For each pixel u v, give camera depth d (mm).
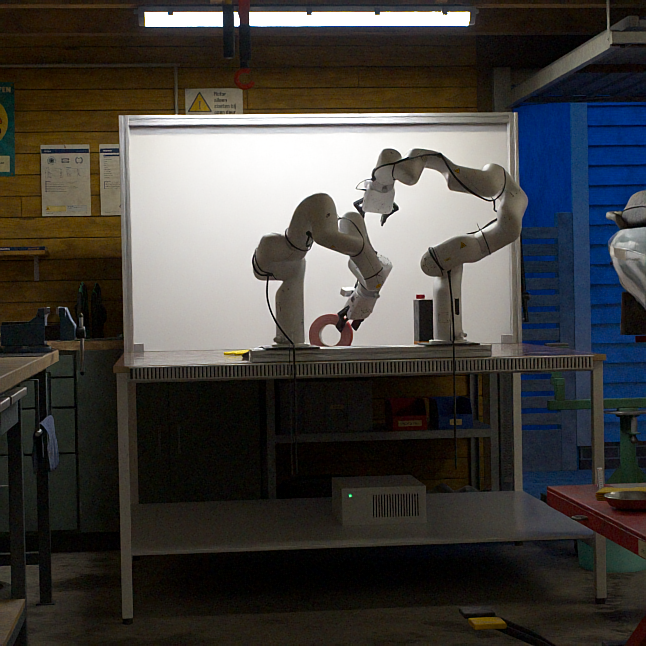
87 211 6595
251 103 6668
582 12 6273
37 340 4869
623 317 4174
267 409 6250
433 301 4913
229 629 4658
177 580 5479
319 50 6694
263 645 4436
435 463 6784
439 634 4532
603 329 8556
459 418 6365
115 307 6624
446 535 4987
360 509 5239
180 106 6635
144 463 6114
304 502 5845
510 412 6728
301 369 4759
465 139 6057
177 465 6127
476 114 6019
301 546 4844
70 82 6585
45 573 5091
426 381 6773
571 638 4445
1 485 6022
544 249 8505
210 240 5957
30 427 6065
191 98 6636
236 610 4937
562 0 5652
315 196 4628
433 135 6043
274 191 5980
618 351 8564
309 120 5949
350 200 6013
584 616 4739
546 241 9126
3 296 6573
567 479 8148
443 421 6358
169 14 5495
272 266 4802
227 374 4734
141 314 5934
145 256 5932
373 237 6026
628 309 4163
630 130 8549
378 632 4575
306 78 6691
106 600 5143
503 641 4425
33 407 6065
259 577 5505
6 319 6576
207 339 5964
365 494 5240
